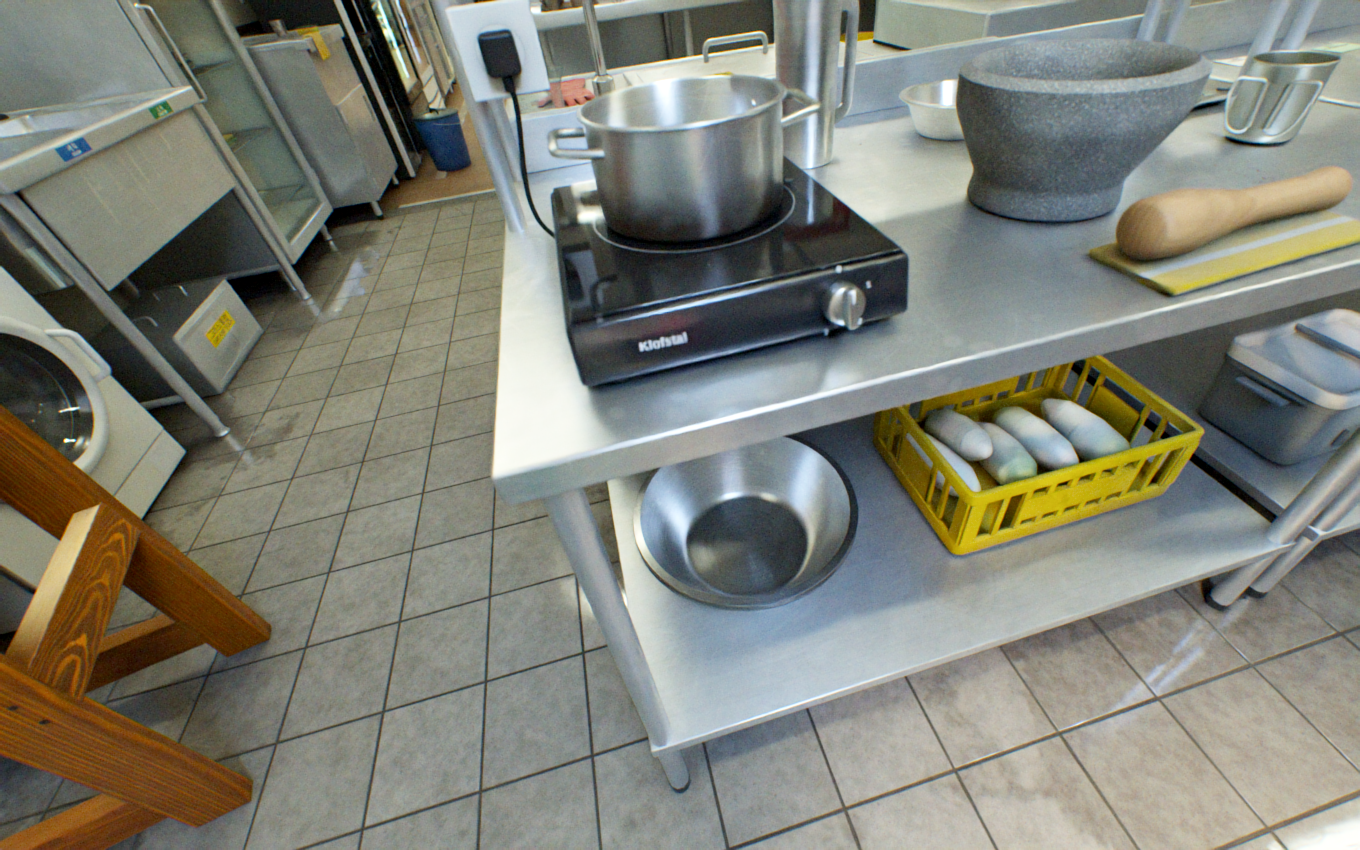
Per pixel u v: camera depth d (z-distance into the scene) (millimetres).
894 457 1174
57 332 1418
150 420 1704
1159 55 586
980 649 915
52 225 1452
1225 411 1173
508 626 1255
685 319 445
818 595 998
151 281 2494
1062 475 939
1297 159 680
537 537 1436
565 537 498
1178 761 947
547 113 891
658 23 2982
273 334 2389
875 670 891
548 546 1411
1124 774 941
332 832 987
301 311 2525
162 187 1865
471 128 4854
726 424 428
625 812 968
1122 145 535
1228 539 1004
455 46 606
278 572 1430
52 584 851
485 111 652
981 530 1051
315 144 2991
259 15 3163
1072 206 599
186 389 1765
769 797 965
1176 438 970
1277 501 1053
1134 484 1096
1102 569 984
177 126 2009
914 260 582
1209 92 850
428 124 3711
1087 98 507
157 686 1226
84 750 816
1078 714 1016
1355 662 1036
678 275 466
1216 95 837
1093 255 547
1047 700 1038
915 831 910
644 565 1080
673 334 448
